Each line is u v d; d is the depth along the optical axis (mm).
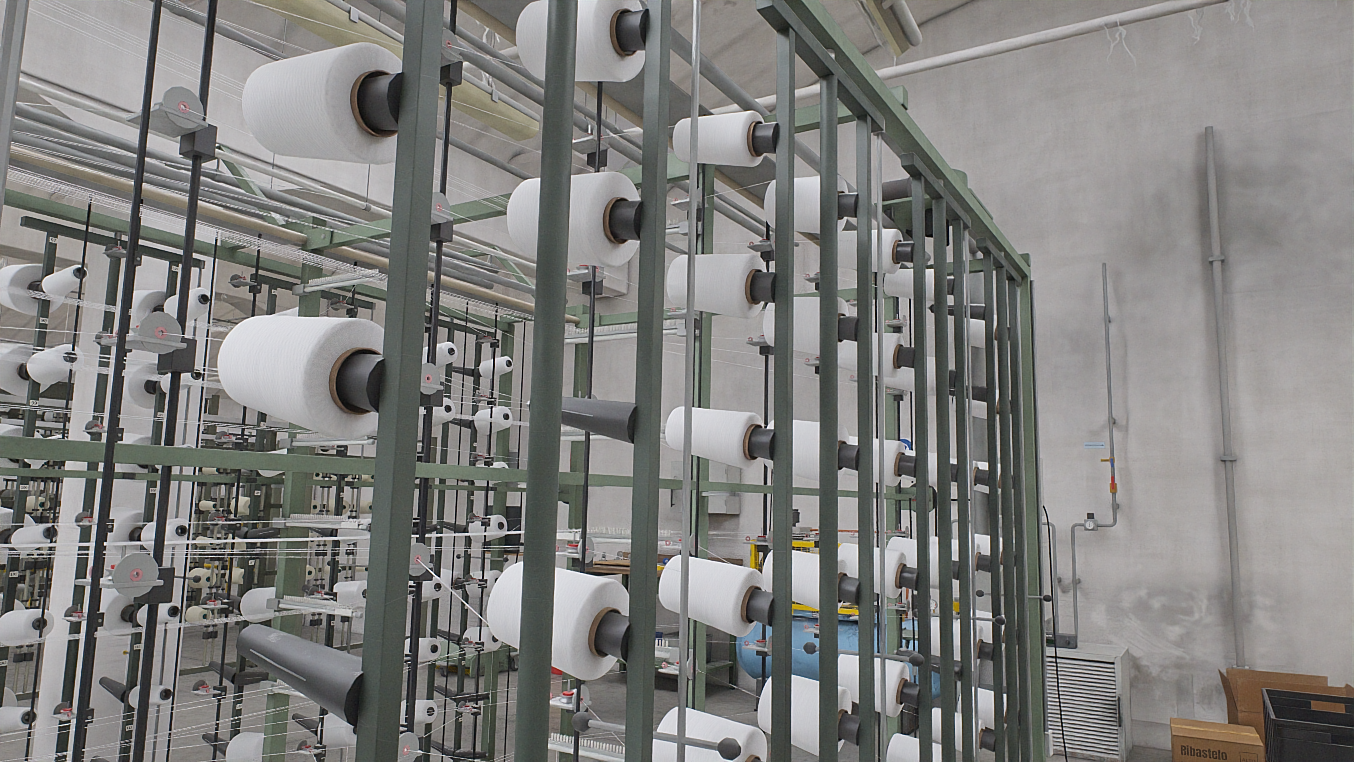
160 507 1032
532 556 921
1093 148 5921
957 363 2513
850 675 2120
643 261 1146
